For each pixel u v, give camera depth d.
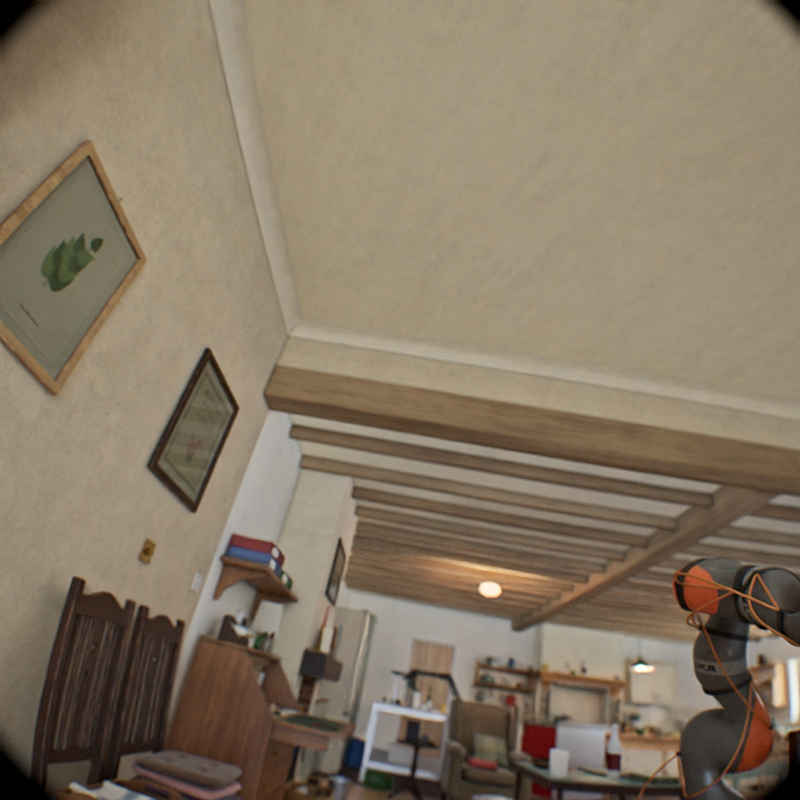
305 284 2.837
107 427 1.491
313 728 2.216
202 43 1.578
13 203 0.987
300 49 1.735
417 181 2.150
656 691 7.903
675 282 2.346
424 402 2.867
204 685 2.271
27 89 0.932
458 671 8.362
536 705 7.819
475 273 2.543
